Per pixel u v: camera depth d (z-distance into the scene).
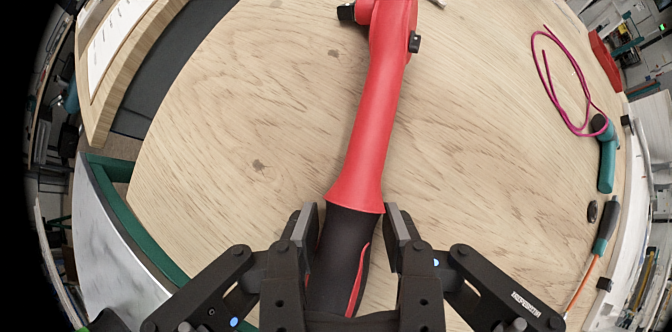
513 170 0.148
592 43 0.224
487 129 0.150
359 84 0.142
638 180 0.186
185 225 0.112
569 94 0.179
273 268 0.061
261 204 0.123
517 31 0.178
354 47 0.146
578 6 0.312
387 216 0.106
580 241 0.152
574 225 0.153
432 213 0.135
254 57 0.136
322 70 0.140
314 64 0.140
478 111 0.151
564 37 0.203
